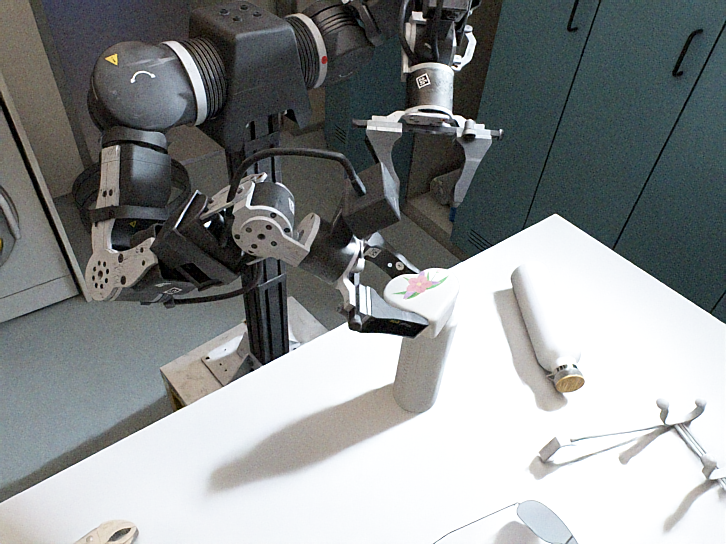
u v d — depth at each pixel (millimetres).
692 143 1331
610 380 947
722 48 1203
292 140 2872
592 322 1044
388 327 571
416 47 634
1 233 1627
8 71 1944
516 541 738
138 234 590
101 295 609
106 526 701
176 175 2446
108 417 1643
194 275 591
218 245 556
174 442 806
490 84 1767
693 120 1309
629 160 1480
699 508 790
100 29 3752
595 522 765
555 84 1575
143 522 721
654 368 973
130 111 616
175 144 2763
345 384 902
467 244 2164
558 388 894
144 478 764
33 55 1961
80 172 2319
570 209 1699
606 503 786
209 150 2746
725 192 1312
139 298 640
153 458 786
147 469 774
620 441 861
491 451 833
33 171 1587
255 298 1022
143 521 722
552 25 1512
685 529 766
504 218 1945
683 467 836
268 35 676
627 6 1332
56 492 741
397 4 768
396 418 863
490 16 2052
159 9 4102
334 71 796
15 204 1644
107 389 1713
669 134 1369
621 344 1009
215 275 566
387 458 812
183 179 2425
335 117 2593
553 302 972
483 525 751
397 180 623
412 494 775
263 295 998
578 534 751
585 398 916
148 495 747
